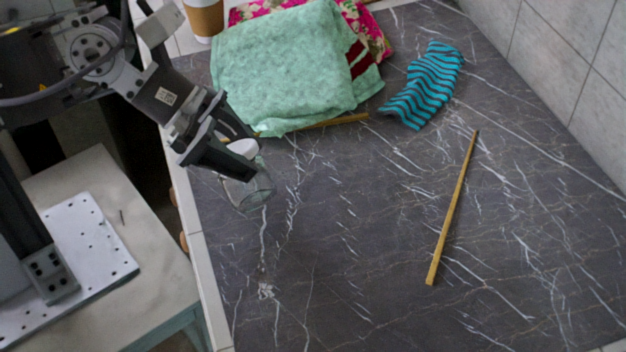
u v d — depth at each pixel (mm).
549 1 767
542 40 802
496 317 627
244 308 647
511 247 682
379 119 823
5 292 1024
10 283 1019
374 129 812
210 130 599
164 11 605
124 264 1071
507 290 647
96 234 1117
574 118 781
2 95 615
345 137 804
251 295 657
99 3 1762
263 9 896
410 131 806
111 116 1644
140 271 1072
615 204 713
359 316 635
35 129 2000
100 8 630
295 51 826
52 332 1003
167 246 1104
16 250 985
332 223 714
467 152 772
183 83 634
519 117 814
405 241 693
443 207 722
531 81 851
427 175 755
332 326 629
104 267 1069
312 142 801
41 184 1216
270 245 698
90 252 1091
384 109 826
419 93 829
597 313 625
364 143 796
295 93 810
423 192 738
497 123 808
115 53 591
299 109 805
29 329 997
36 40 604
